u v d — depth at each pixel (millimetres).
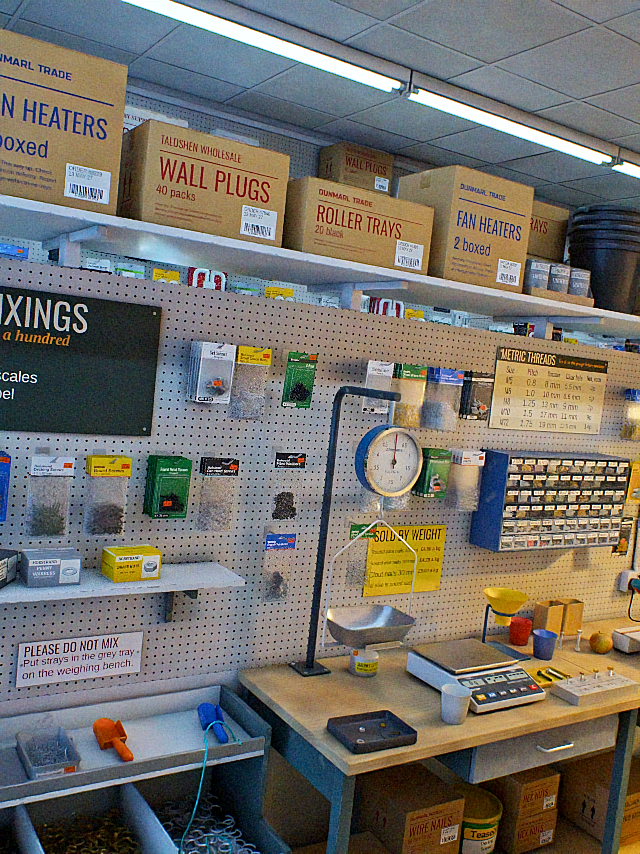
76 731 2187
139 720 2289
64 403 2088
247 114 4659
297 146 4836
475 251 2451
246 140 4373
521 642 2975
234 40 3625
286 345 2434
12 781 1868
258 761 2222
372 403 2526
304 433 2507
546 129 4247
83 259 4236
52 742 2069
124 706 2273
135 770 1994
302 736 2147
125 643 2264
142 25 3563
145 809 2120
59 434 2099
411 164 5331
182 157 1919
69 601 2168
